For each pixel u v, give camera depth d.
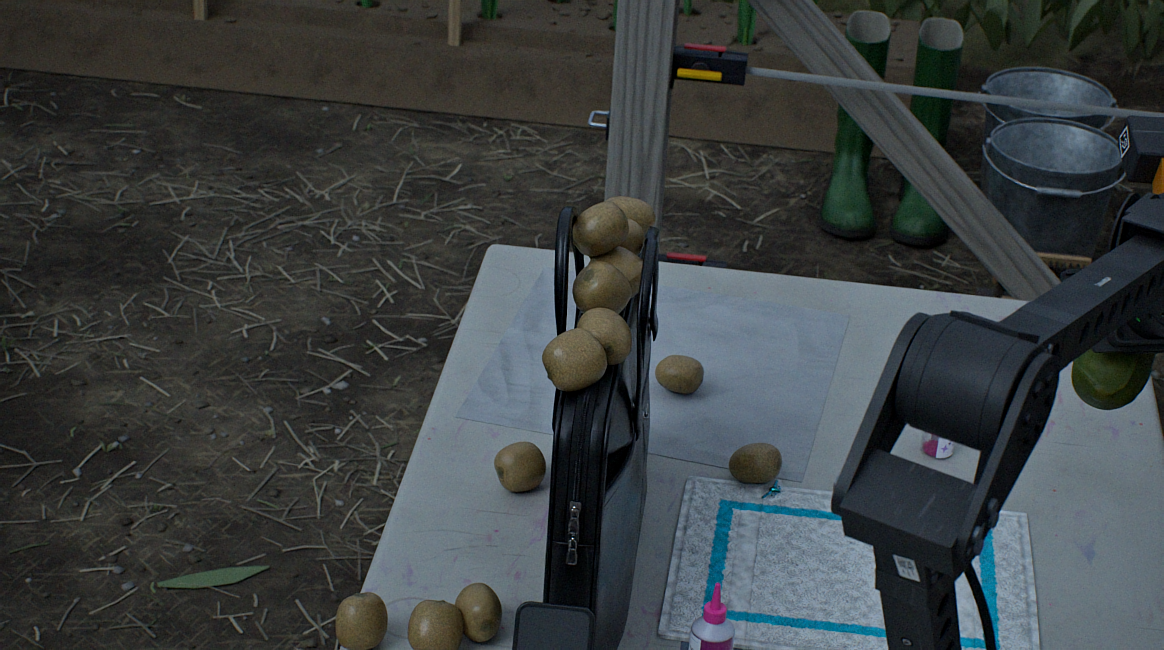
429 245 4.194
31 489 3.396
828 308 2.496
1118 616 2.007
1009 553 2.077
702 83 4.692
